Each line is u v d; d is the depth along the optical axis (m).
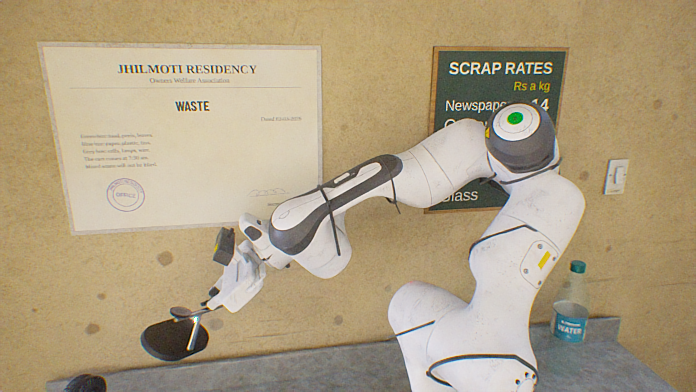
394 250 1.139
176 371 1.077
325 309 1.149
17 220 0.954
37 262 0.985
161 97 0.935
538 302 1.269
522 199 0.721
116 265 1.019
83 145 0.933
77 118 0.917
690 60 1.145
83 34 0.882
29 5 0.853
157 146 0.960
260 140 0.997
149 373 1.066
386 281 1.160
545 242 0.686
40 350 1.041
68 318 1.032
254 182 1.020
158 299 1.059
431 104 1.043
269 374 1.127
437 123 1.058
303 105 0.993
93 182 0.956
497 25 1.029
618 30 1.087
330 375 1.160
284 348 1.159
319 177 1.046
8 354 1.030
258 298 1.106
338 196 0.792
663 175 1.228
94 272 1.014
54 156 0.933
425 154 0.823
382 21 0.979
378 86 1.017
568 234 0.702
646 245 1.283
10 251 0.969
